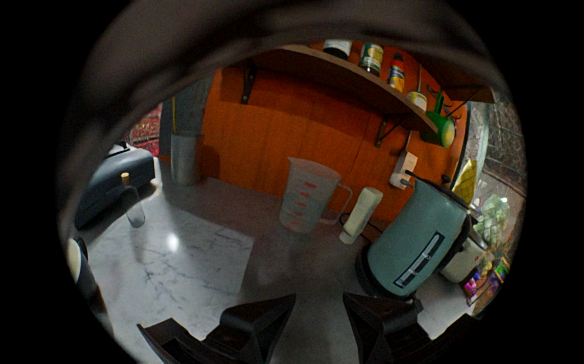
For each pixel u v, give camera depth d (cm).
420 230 12.9
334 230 33.3
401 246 14.9
